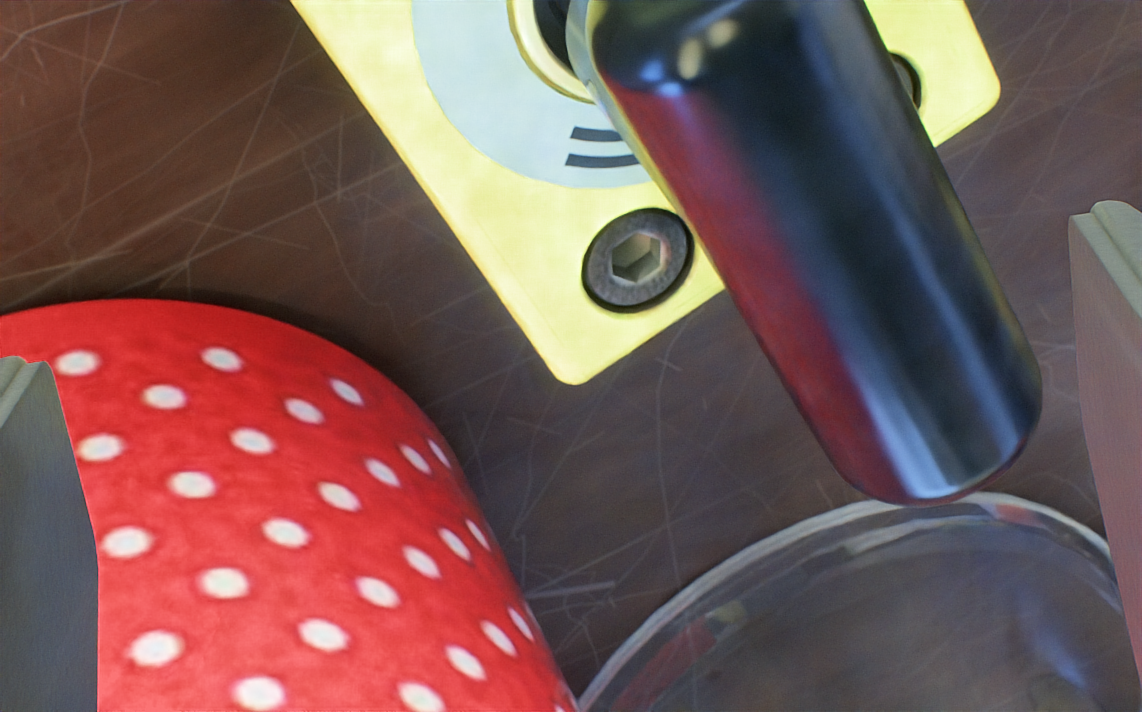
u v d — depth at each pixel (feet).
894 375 0.638
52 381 0.362
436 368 1.104
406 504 0.950
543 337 0.816
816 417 0.667
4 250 0.987
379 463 0.967
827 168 0.586
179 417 0.929
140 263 1.014
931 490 0.673
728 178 0.587
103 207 0.992
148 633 0.812
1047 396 1.263
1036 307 1.221
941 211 0.622
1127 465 0.329
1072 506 1.322
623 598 1.238
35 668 0.335
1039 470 1.295
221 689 0.790
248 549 0.861
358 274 1.057
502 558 1.021
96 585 0.371
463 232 0.780
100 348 0.964
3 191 0.971
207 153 0.994
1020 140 1.151
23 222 0.982
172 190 0.998
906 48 0.798
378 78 0.731
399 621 0.859
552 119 0.762
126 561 0.845
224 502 0.884
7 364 0.354
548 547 1.197
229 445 0.920
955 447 0.661
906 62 0.816
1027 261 1.200
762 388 1.186
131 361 0.959
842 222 0.598
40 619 0.340
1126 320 0.315
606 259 0.808
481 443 1.141
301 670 0.807
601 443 1.169
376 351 1.086
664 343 1.146
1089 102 1.153
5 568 0.327
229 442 0.922
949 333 0.637
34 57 0.942
